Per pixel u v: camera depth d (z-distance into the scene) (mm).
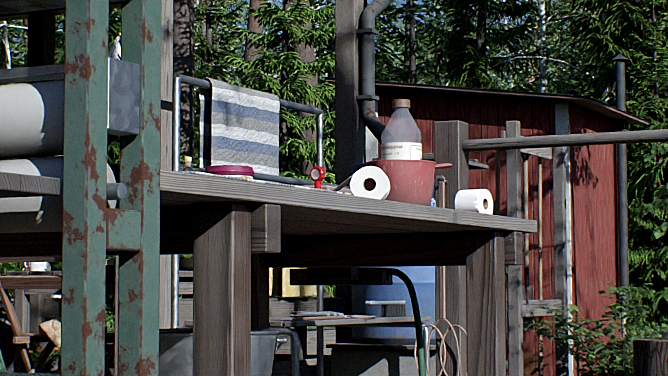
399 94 10616
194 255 2140
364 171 2634
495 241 3093
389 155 3019
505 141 4755
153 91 1778
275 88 21073
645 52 21211
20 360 6583
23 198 1729
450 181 4805
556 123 10019
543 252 10015
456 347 4752
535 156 10093
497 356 3073
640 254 19668
